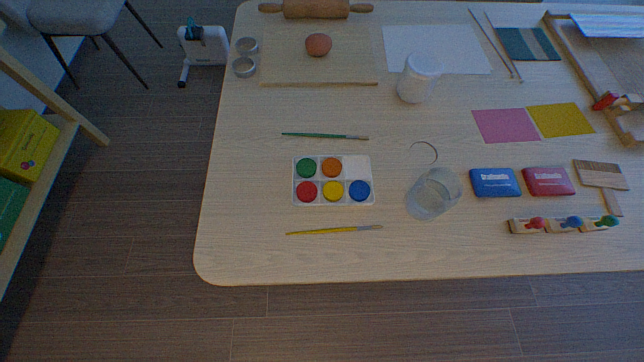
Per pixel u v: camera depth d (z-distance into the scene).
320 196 0.543
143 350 1.050
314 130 0.633
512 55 0.762
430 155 0.609
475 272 0.496
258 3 0.854
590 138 0.641
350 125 0.642
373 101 0.678
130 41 1.858
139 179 1.383
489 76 0.728
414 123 0.649
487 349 1.075
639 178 0.594
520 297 1.165
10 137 1.043
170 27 1.933
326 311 1.127
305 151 0.607
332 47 0.748
